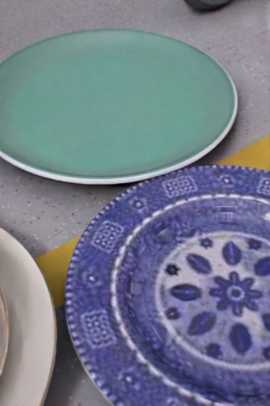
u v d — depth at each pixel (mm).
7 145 512
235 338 378
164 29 705
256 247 436
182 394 339
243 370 361
